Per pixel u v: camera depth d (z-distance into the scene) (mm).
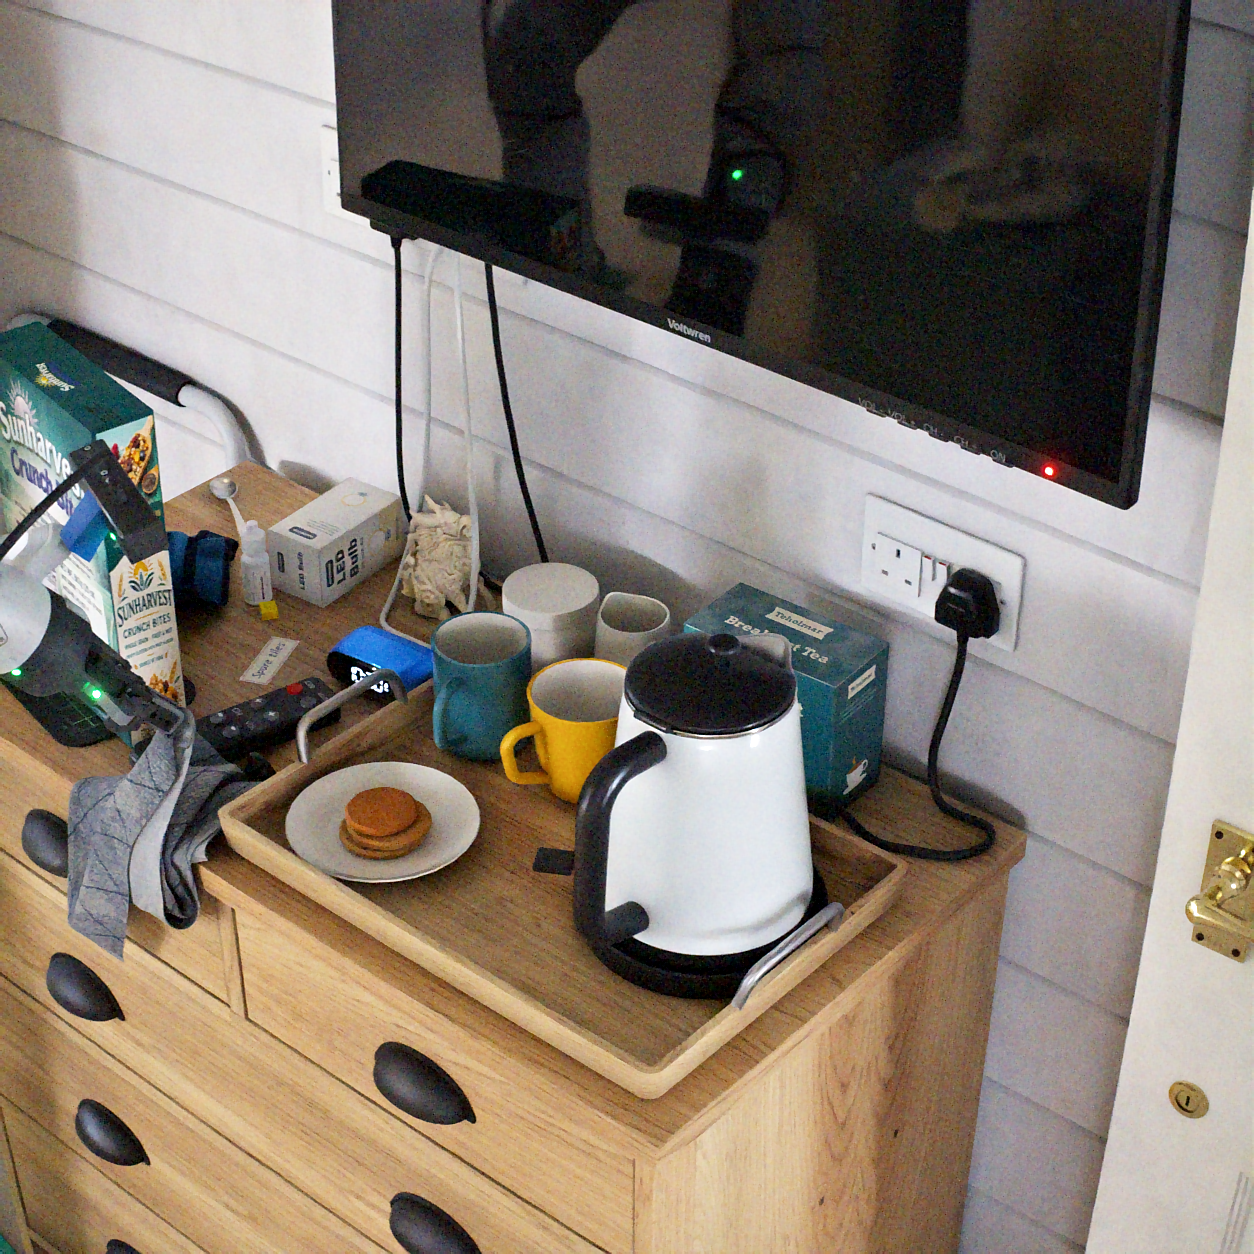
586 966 1784
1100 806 1899
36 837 2046
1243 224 1592
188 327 2440
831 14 1569
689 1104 1673
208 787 1927
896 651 1977
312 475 2404
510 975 1775
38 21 2397
